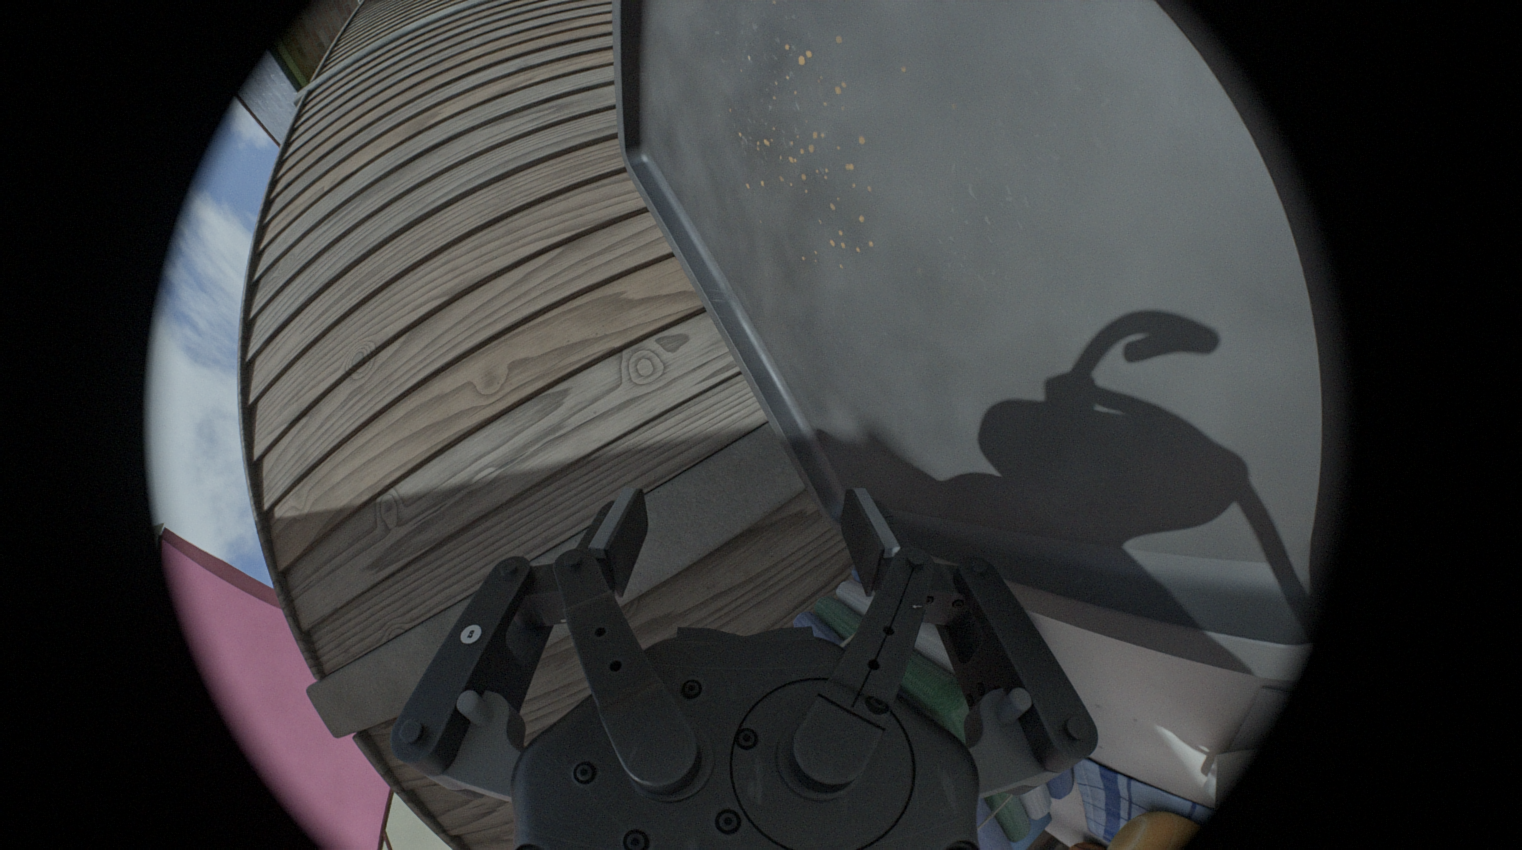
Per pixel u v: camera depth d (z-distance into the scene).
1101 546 0.072
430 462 0.309
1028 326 0.073
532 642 0.071
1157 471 0.051
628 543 0.104
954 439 0.118
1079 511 0.077
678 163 0.193
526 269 0.376
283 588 0.186
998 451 0.101
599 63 0.467
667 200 0.231
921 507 0.159
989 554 0.115
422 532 0.285
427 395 0.318
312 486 0.244
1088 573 0.074
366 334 0.296
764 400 0.237
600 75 0.463
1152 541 0.055
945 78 0.052
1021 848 0.117
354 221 0.300
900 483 0.166
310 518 0.232
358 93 0.312
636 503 0.114
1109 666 0.077
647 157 0.226
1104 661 0.079
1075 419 0.070
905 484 0.163
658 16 0.111
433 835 0.339
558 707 0.287
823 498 0.239
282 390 0.239
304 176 0.266
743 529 0.374
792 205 0.130
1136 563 0.060
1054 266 0.059
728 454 0.383
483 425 0.333
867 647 0.054
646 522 0.125
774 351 0.222
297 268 0.256
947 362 0.105
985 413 0.099
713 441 0.391
